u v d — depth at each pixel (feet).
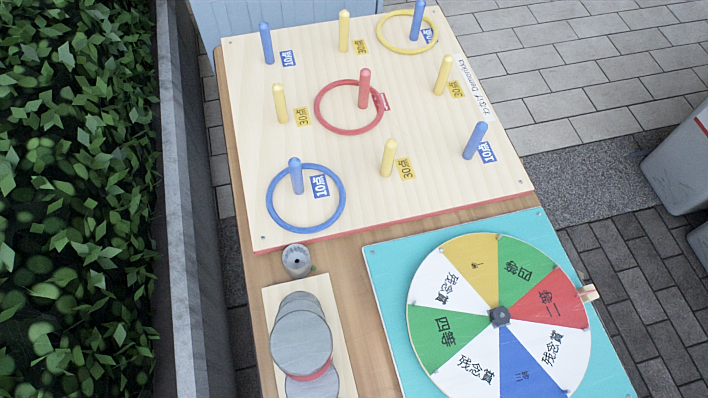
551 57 6.601
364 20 3.326
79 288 2.093
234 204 2.703
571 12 7.122
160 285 3.229
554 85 6.323
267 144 2.750
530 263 2.382
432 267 2.359
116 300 2.533
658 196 5.444
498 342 2.176
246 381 4.316
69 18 2.743
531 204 2.751
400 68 3.092
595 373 2.190
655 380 4.398
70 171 2.292
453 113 2.906
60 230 2.074
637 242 5.144
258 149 2.730
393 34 3.258
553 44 6.745
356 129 2.778
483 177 2.670
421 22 3.090
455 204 2.575
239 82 2.994
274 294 2.377
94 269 2.304
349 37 3.232
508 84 6.307
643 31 6.953
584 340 2.189
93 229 2.363
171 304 3.171
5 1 2.601
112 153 2.695
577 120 6.020
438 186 2.631
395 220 2.525
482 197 2.602
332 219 2.467
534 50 6.664
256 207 2.534
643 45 6.791
